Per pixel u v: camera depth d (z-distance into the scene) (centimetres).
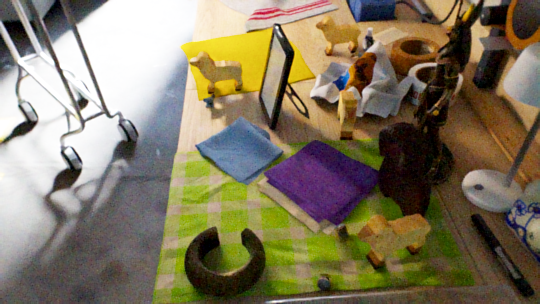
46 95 257.0
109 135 227.9
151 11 341.6
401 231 59.0
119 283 162.2
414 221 60.4
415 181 63.3
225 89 98.8
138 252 172.2
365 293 60.0
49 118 240.1
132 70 276.3
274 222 69.4
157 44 301.4
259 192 74.4
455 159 79.5
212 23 124.5
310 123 88.8
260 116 91.1
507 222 67.9
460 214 70.0
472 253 64.5
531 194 64.7
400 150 63.0
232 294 58.6
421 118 72.1
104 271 166.3
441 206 71.3
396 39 113.8
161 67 278.4
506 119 87.7
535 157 79.4
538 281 61.0
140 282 162.2
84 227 182.5
